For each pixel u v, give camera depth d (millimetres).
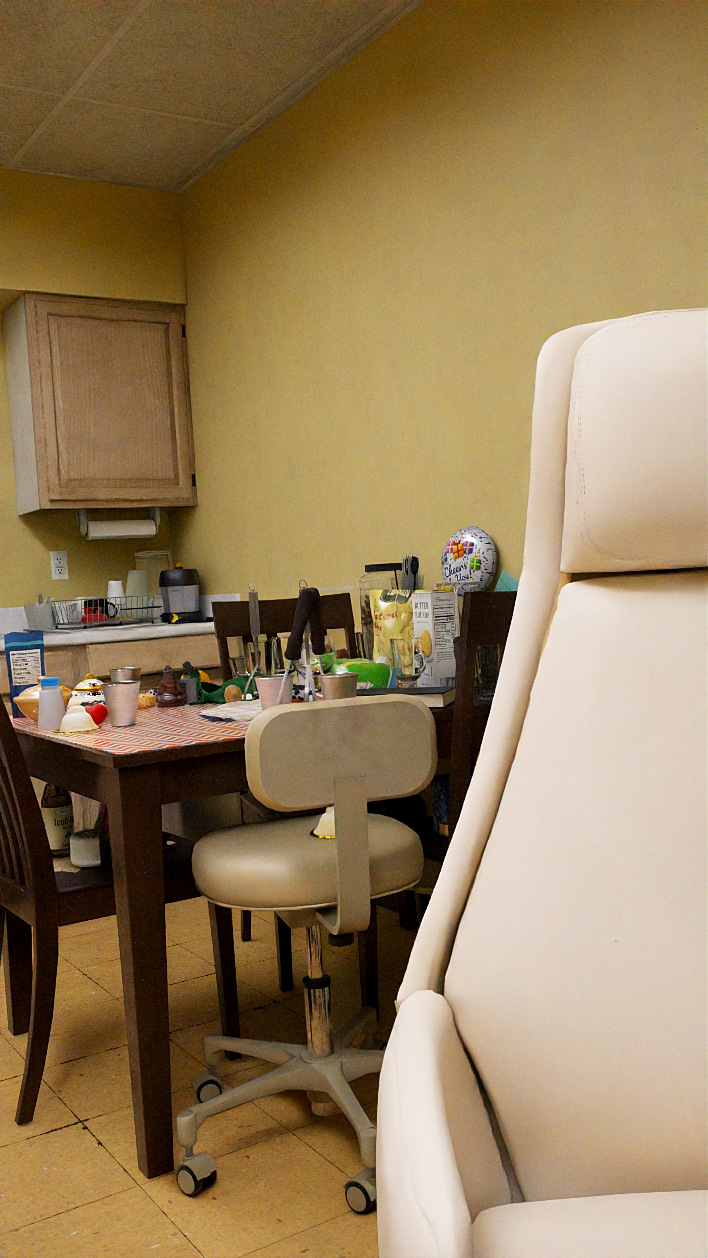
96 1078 2460
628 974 1028
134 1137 2182
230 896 1953
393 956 3132
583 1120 1035
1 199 4101
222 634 3324
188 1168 1953
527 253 2833
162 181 4344
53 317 4223
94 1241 1838
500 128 2881
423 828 2614
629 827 1061
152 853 2016
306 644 2491
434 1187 749
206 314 4362
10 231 4119
